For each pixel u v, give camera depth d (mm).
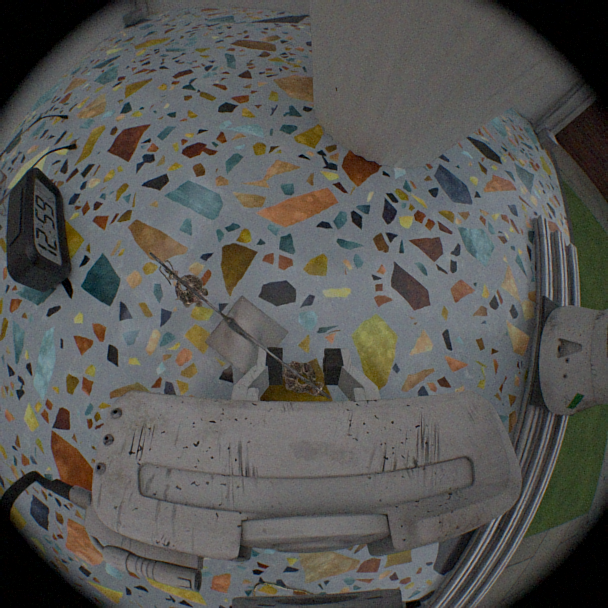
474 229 293
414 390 247
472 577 202
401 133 219
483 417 113
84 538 164
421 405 122
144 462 89
